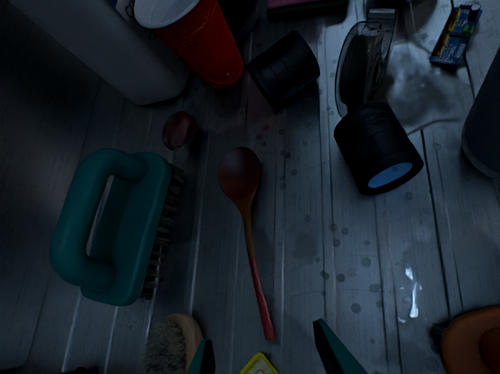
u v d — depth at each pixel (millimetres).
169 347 240
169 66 339
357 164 228
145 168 298
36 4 257
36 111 355
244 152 304
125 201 296
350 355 84
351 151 233
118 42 294
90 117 426
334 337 94
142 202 288
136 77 339
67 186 384
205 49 293
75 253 234
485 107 186
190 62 310
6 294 312
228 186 299
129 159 279
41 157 356
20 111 338
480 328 172
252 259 258
